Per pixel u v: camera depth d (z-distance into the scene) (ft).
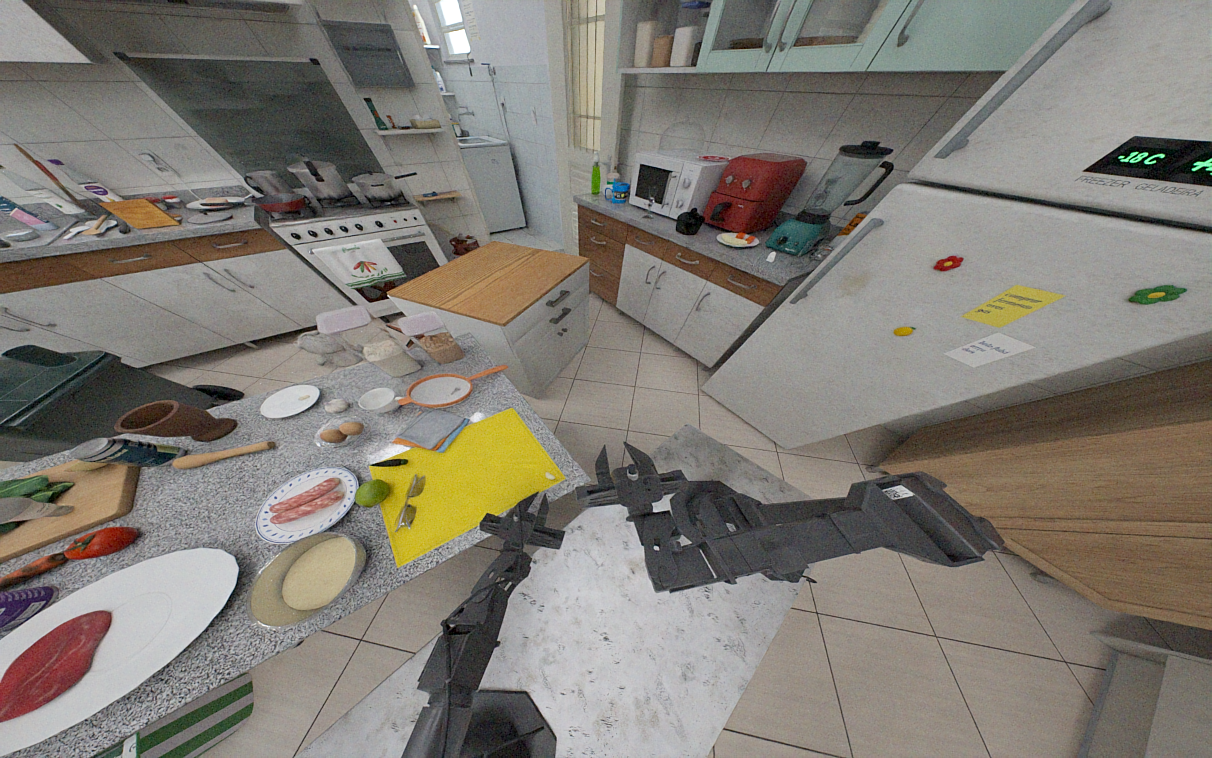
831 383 3.225
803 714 2.712
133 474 1.907
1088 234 1.543
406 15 4.377
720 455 2.423
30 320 4.136
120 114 3.928
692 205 4.168
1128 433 2.194
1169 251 1.408
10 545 1.584
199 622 1.367
